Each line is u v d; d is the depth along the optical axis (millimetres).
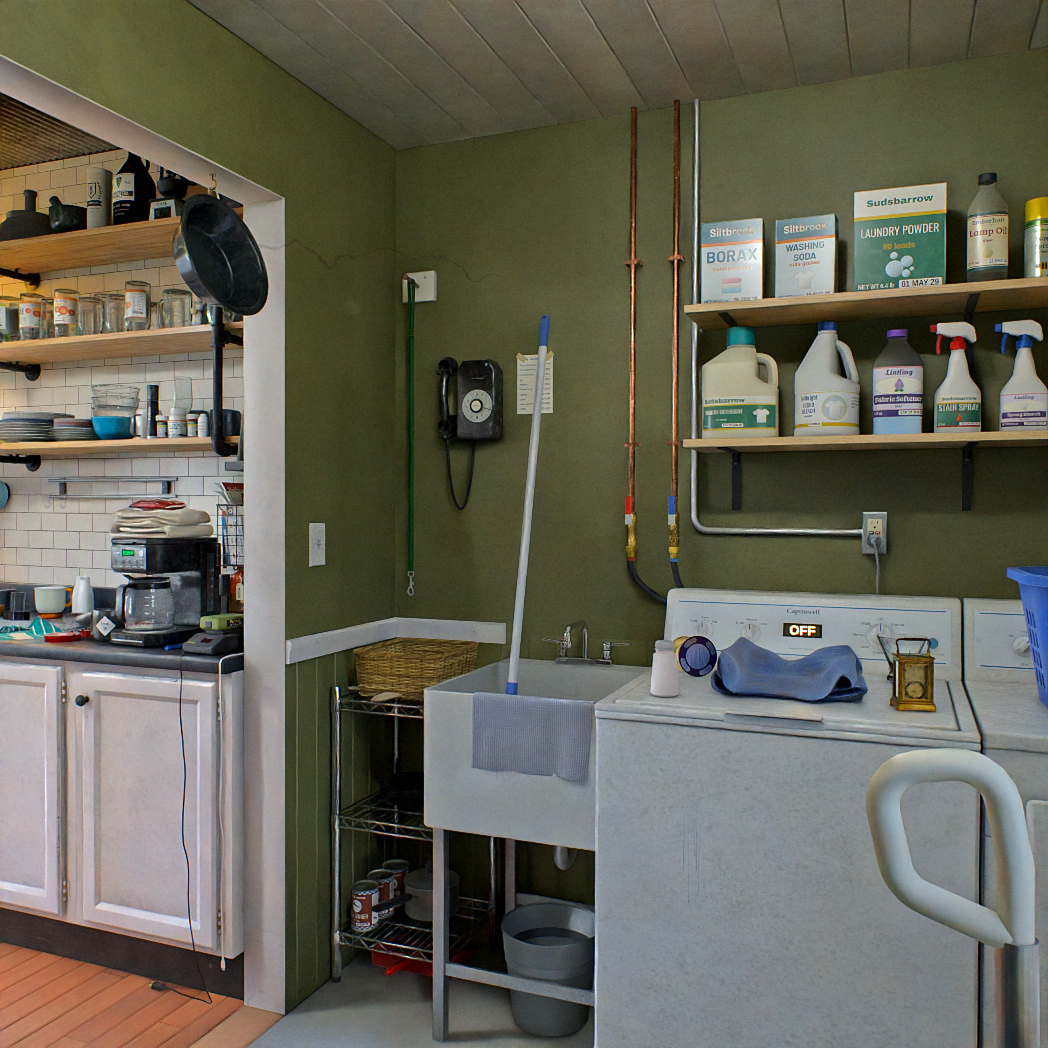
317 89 2469
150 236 2970
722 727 1733
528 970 2292
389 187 2851
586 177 2657
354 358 2678
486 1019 2382
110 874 2540
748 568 2503
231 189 2300
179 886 2452
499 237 2759
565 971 2280
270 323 2388
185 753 2439
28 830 2652
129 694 2499
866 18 2104
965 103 2294
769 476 2479
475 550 2801
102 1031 2321
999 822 773
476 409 2707
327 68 2351
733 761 1730
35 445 3053
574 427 2680
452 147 2812
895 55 2274
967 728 1618
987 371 2283
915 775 796
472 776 2205
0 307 3130
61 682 2600
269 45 2236
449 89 2466
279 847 2399
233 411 2813
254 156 2259
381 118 2651
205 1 2042
